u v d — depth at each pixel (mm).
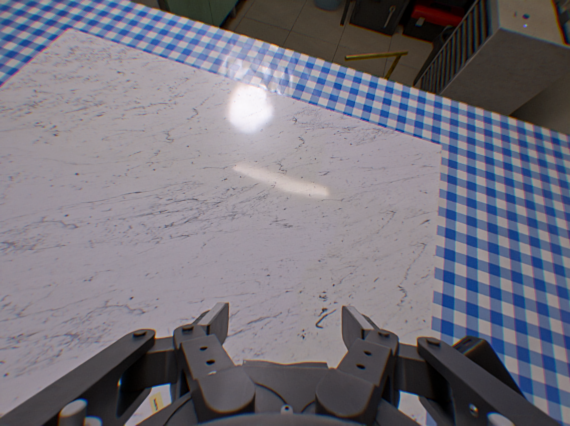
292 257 333
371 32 1821
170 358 91
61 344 271
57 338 273
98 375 67
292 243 341
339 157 407
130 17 500
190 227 337
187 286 306
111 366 71
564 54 703
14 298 284
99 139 379
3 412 244
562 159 453
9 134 368
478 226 380
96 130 385
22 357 263
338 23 1827
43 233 316
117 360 75
